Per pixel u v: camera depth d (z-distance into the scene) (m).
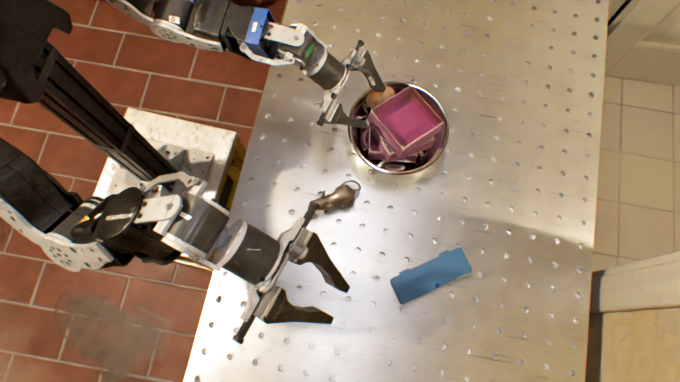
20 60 0.642
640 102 1.926
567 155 1.066
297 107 1.086
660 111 1.919
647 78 1.921
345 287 0.589
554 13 1.177
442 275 0.963
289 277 0.983
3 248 1.723
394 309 0.982
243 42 0.795
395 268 0.992
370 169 1.042
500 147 1.068
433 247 1.005
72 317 1.663
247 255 0.516
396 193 1.035
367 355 0.945
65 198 0.641
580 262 1.002
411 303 0.974
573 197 1.040
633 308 0.895
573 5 1.172
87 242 0.565
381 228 1.014
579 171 1.057
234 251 0.510
